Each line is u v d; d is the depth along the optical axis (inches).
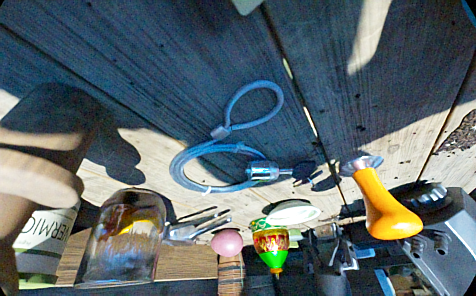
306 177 8.14
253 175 7.12
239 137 6.91
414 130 7.37
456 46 4.63
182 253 20.10
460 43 4.57
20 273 6.62
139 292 16.30
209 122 6.16
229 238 16.12
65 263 12.14
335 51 4.50
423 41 4.47
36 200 3.57
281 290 35.78
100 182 8.75
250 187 10.56
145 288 16.83
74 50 4.04
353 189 12.10
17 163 3.08
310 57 4.57
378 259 30.68
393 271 35.47
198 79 4.86
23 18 3.51
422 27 4.20
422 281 87.21
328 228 19.34
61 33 3.77
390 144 8.07
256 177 7.18
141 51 4.17
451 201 10.44
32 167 3.19
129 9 3.54
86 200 10.23
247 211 14.03
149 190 9.87
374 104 6.04
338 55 4.58
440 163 9.98
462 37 4.45
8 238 3.12
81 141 4.40
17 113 3.78
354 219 18.81
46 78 4.50
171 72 4.64
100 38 3.89
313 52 4.47
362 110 6.22
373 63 4.84
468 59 4.95
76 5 3.43
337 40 4.29
